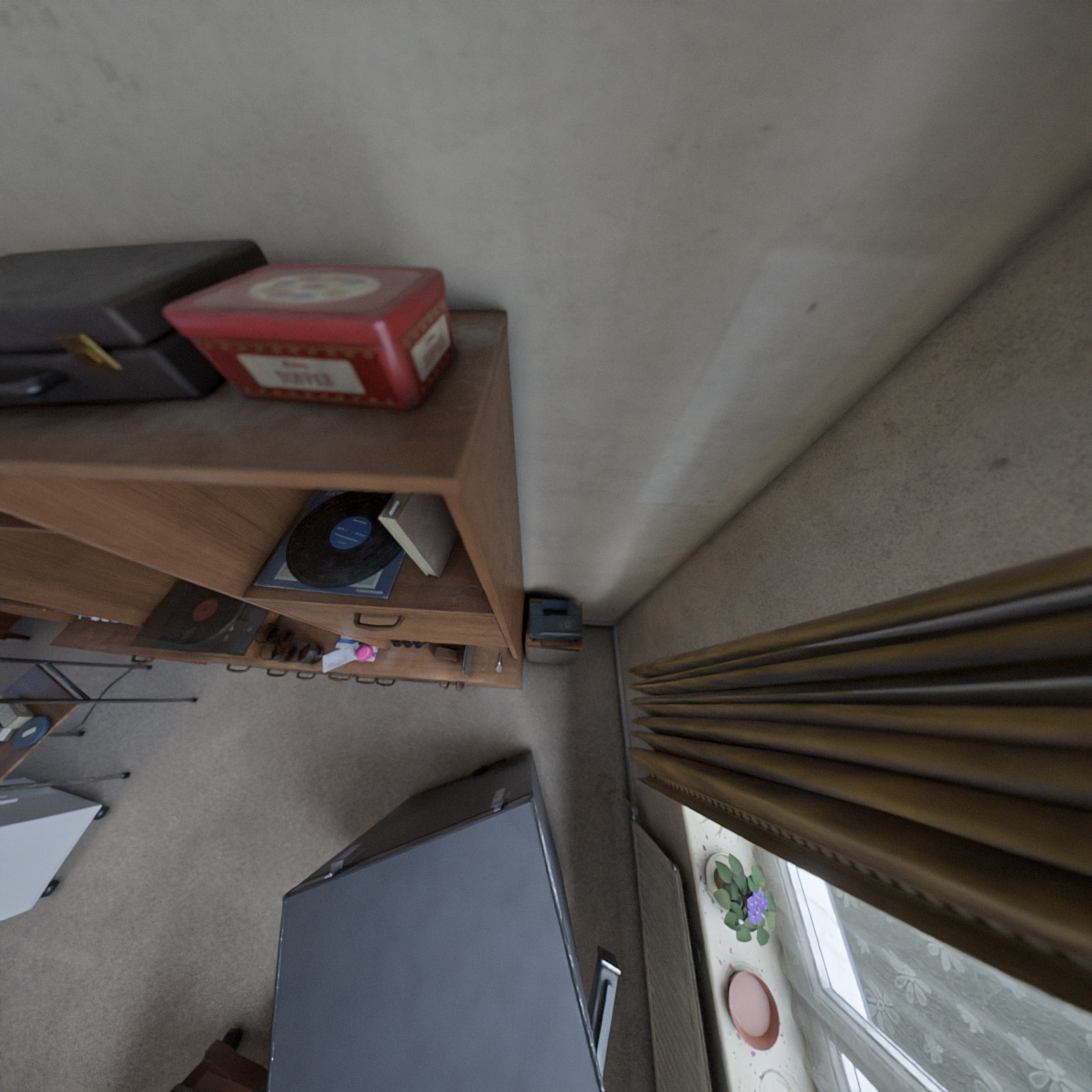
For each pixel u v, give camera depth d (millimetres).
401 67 236
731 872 667
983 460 328
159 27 219
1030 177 260
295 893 669
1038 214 280
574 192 296
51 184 298
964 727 228
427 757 1488
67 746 1475
